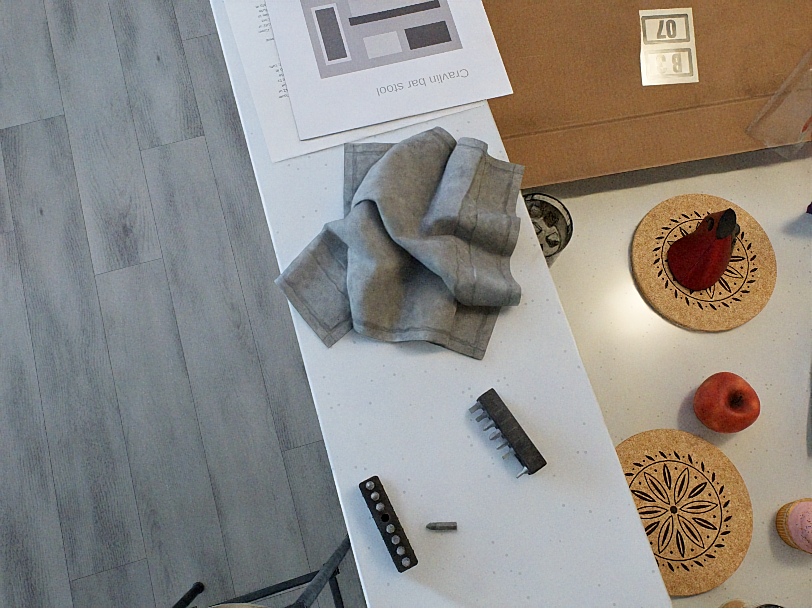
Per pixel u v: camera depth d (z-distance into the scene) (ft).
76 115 6.542
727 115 3.093
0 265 6.124
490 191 2.218
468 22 2.397
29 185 6.337
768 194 3.188
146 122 6.542
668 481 2.793
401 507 1.965
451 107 2.312
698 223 3.104
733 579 2.730
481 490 1.983
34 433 5.741
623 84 3.070
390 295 2.105
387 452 2.005
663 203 3.126
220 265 6.179
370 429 2.021
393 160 2.144
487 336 2.098
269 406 5.853
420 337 2.041
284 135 2.268
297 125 2.274
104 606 5.400
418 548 1.936
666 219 3.105
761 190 3.193
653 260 3.050
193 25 6.844
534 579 1.922
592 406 2.057
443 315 2.069
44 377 5.868
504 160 2.268
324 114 2.288
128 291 6.091
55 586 5.429
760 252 3.074
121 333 5.988
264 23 2.382
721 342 2.991
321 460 5.745
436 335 2.047
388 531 1.884
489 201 2.200
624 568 1.936
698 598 2.708
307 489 5.679
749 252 3.073
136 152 6.456
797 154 3.248
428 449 2.010
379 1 2.414
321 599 5.456
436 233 2.126
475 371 2.076
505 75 2.346
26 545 5.505
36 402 5.810
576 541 1.952
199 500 5.633
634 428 2.881
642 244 3.069
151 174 6.399
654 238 3.079
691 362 2.964
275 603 5.439
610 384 2.928
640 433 2.844
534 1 3.055
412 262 2.152
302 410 5.852
